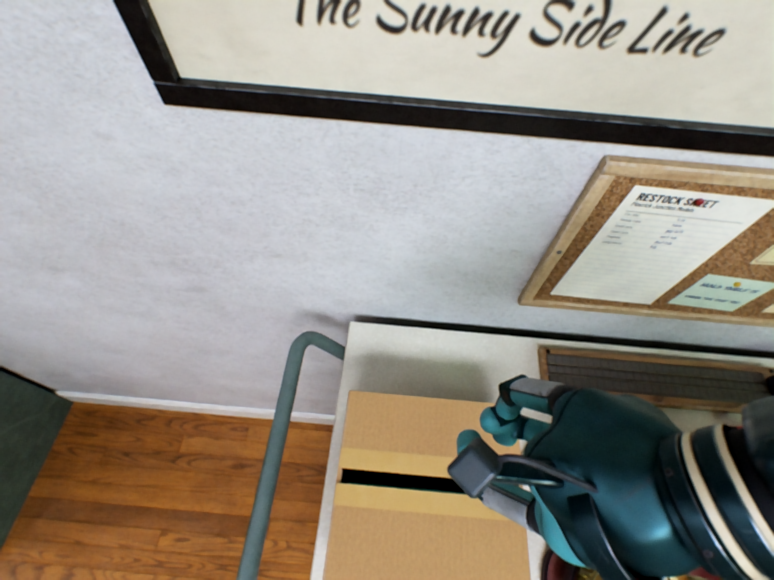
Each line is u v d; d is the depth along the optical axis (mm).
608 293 563
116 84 356
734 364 629
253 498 1283
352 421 474
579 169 396
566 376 603
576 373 606
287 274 605
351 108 341
